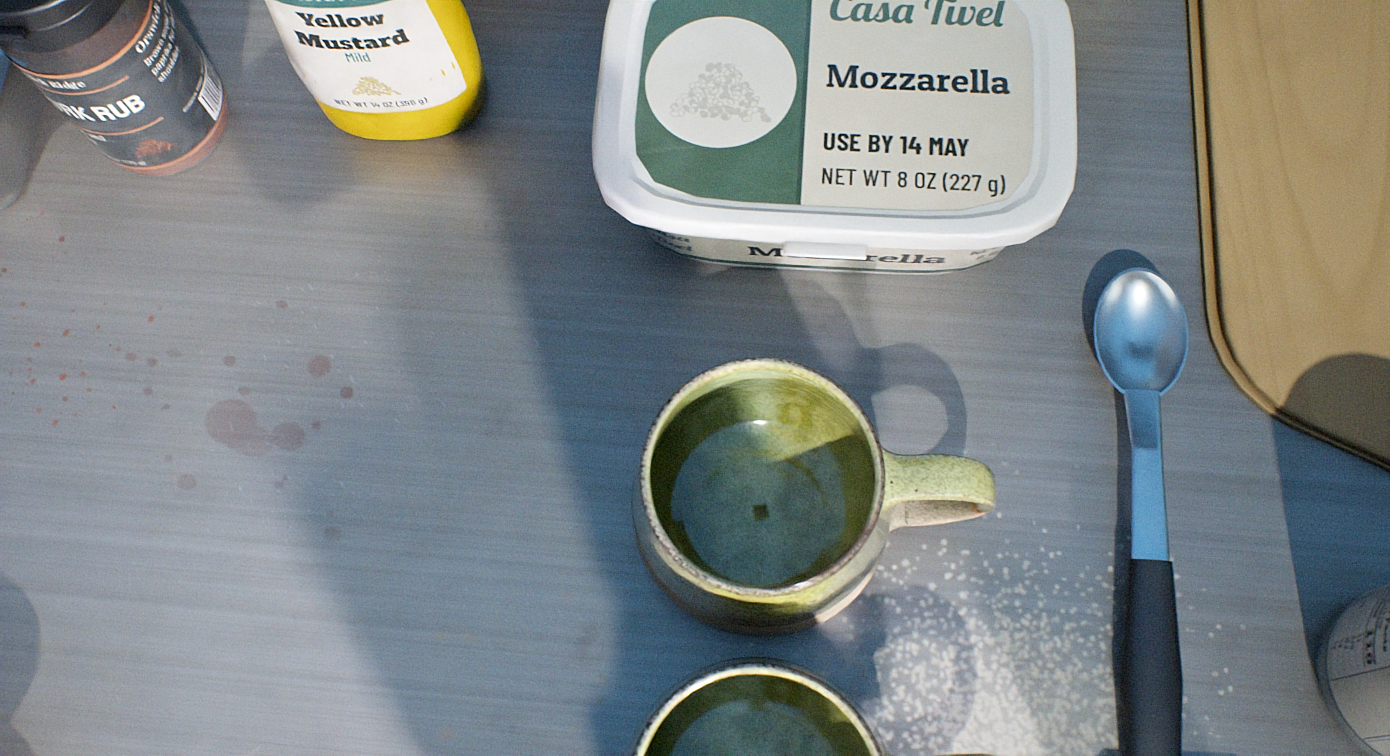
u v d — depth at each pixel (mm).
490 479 497
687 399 446
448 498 495
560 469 496
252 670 477
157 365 520
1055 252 516
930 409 497
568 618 477
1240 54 533
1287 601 465
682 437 482
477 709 468
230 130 555
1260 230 506
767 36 488
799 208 463
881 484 421
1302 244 503
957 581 474
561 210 534
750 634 451
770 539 476
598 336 514
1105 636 465
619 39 489
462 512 493
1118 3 553
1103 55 545
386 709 469
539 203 536
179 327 525
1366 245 502
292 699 472
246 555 491
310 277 530
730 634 472
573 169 540
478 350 515
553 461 498
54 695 477
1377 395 481
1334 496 477
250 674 476
